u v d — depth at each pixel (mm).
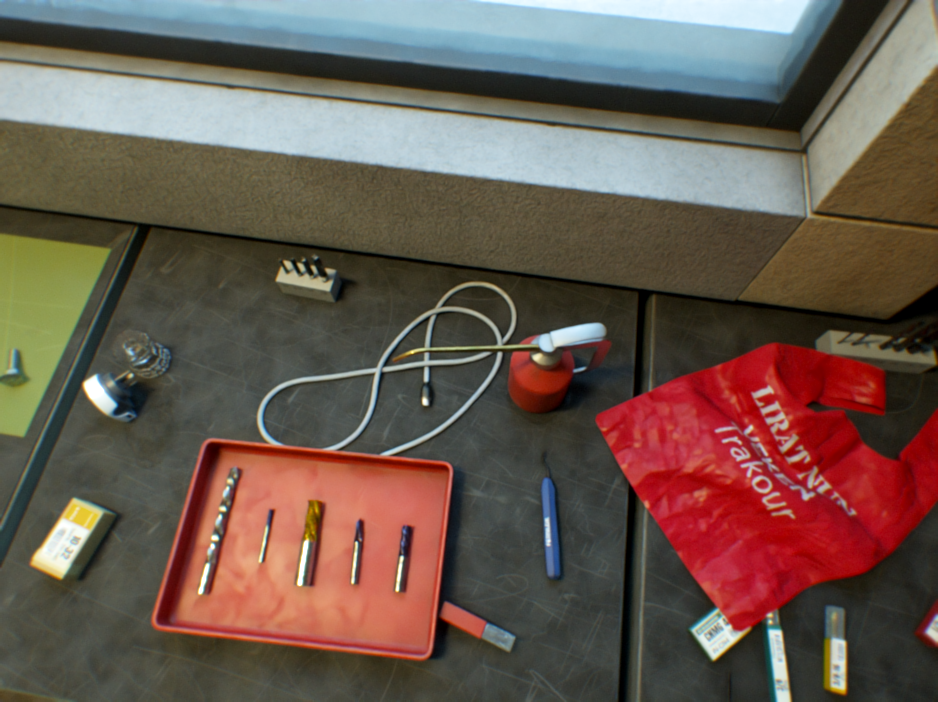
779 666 652
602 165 677
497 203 711
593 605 692
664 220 691
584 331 660
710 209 661
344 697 656
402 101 715
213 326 838
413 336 830
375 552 713
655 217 689
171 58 738
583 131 697
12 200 884
